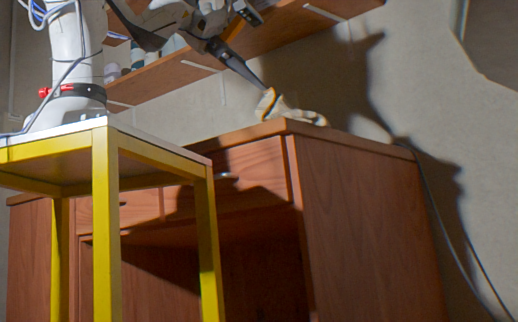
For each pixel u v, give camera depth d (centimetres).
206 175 120.3
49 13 123.1
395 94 159.5
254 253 185.6
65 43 125.0
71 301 175.9
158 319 189.2
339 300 117.5
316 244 118.9
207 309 112.2
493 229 134.3
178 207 147.2
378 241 130.8
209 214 117.5
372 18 169.6
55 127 102.4
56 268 137.0
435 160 147.6
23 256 204.5
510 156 134.4
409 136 154.1
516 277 128.9
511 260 130.2
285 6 168.3
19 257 206.6
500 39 75.9
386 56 163.8
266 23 178.4
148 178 128.7
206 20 144.7
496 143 137.2
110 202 91.4
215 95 215.1
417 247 138.6
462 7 70.6
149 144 105.1
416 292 132.8
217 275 114.1
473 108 142.8
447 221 142.5
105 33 139.2
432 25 155.0
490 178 136.8
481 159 139.1
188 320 195.6
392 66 161.8
